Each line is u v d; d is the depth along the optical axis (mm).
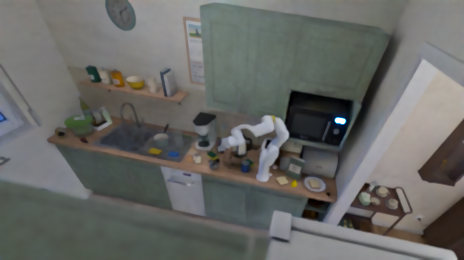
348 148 2020
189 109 2318
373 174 2450
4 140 1871
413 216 2780
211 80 1735
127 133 2540
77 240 202
